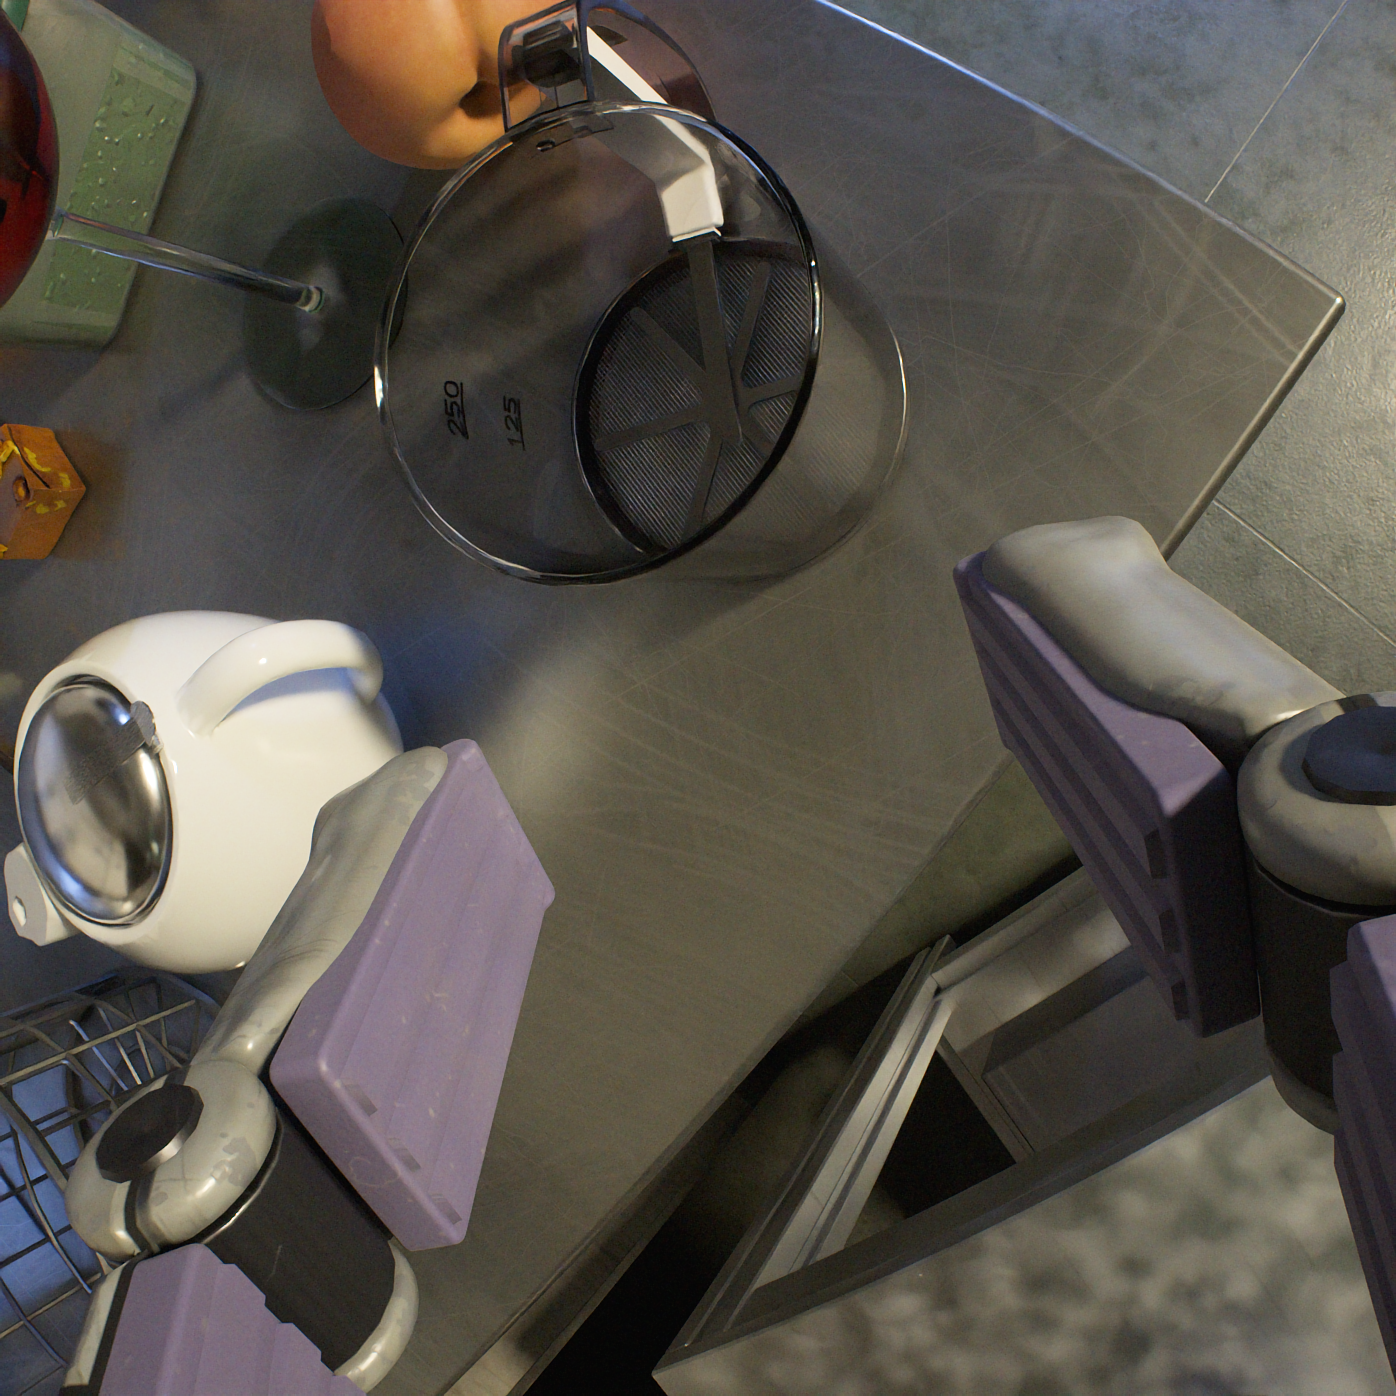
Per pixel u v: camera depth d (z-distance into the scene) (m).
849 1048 1.097
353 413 0.339
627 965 0.319
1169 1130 0.348
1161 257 0.242
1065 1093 0.766
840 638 0.284
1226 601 0.914
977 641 0.074
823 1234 0.550
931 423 0.269
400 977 0.057
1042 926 0.871
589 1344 1.273
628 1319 1.244
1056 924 0.856
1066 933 0.853
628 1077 0.323
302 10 0.336
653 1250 1.217
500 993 0.068
